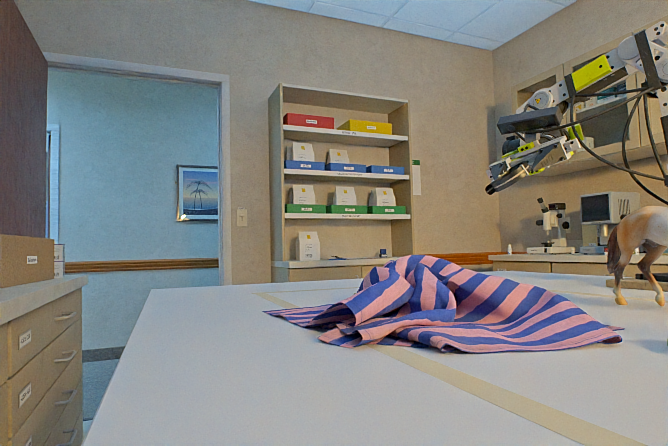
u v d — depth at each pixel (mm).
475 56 3730
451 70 3618
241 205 2864
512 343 350
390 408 223
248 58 2933
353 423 205
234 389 259
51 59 2459
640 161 2640
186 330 460
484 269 3646
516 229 3566
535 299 440
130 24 2648
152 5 2704
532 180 3411
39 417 931
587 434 184
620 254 584
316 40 3141
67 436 1227
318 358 329
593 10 2914
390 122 3294
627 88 2377
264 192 2930
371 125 2980
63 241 3831
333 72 3182
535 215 3386
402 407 224
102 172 3984
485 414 211
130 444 186
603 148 2512
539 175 3198
